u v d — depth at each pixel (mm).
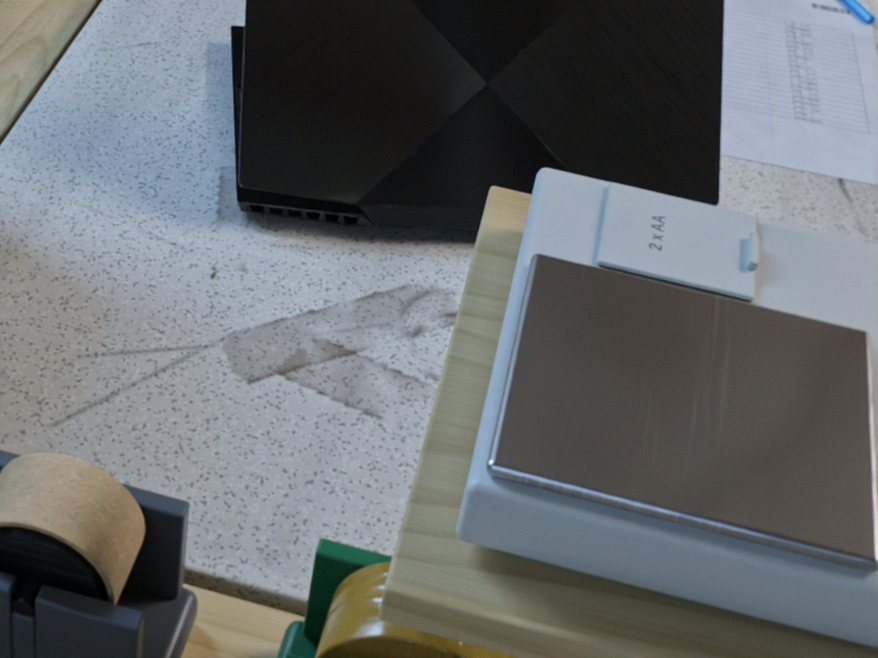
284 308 1080
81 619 754
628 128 1151
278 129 1129
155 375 1019
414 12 1139
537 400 574
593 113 1149
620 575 553
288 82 1130
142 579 844
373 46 1136
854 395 589
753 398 584
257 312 1075
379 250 1138
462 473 600
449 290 1110
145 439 975
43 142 1204
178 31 1343
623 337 604
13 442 963
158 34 1337
